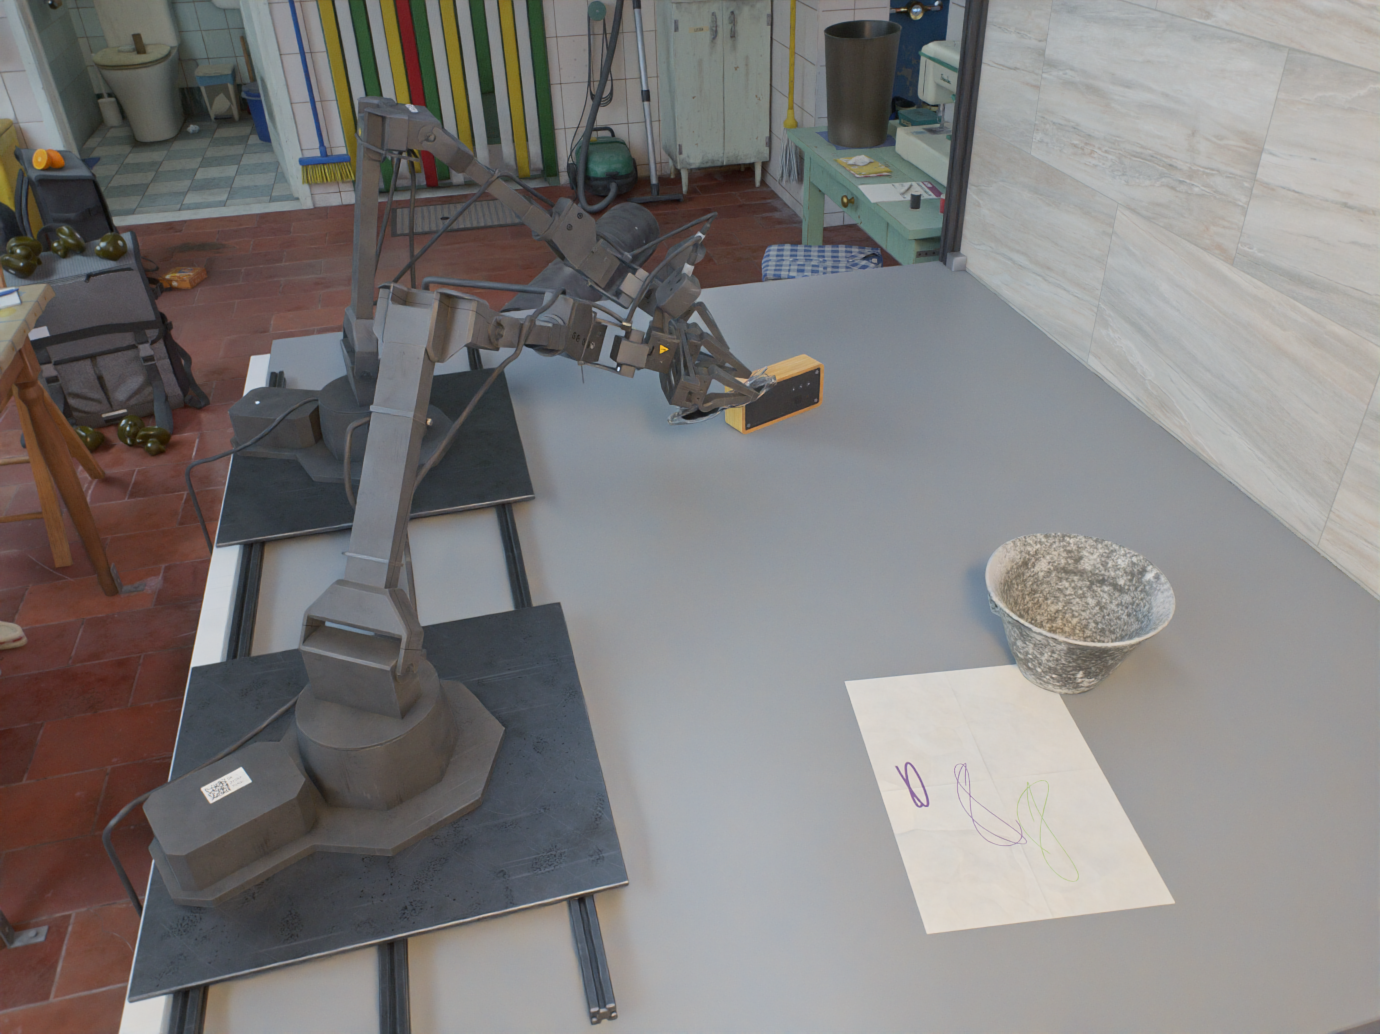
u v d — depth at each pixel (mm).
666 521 1364
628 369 1260
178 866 856
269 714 1051
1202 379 1447
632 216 3469
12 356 2078
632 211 3496
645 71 4799
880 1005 822
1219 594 1230
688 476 1452
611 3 4922
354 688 926
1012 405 1605
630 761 1030
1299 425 1292
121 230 4826
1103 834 952
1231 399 1399
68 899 1915
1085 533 1332
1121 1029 804
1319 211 1212
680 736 1056
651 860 935
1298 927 874
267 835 893
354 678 918
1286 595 1227
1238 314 1362
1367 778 1002
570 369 1721
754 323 1859
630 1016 817
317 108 4837
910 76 5465
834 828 962
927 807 980
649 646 1167
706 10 4698
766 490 1421
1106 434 1531
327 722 927
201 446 3232
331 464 1420
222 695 1074
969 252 2024
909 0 5262
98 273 3113
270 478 1410
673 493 1418
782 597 1234
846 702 1093
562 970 849
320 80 4781
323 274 4362
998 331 1820
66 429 2887
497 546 1324
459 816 943
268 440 1456
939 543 1318
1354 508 1231
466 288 4222
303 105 4816
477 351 1733
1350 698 1089
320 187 5018
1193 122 1386
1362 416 1199
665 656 1153
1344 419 1224
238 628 1174
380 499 916
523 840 922
